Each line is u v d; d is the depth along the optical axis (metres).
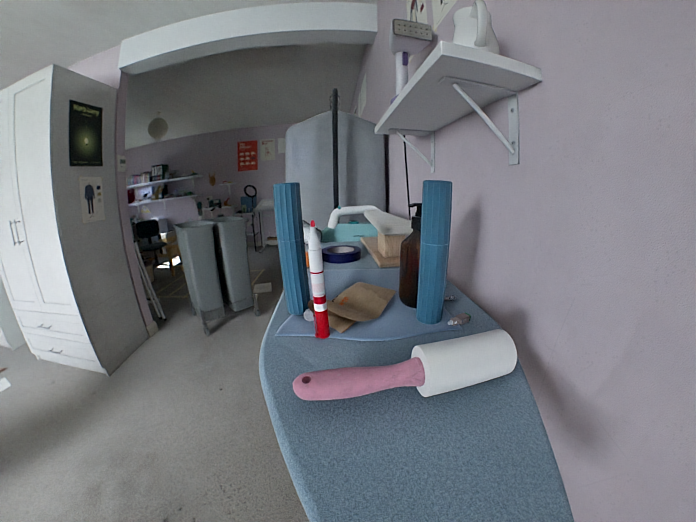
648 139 0.144
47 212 0.754
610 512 0.132
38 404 0.629
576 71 0.205
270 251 4.439
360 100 2.357
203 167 4.337
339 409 0.213
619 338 0.189
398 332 0.346
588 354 0.229
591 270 0.234
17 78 0.673
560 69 0.228
